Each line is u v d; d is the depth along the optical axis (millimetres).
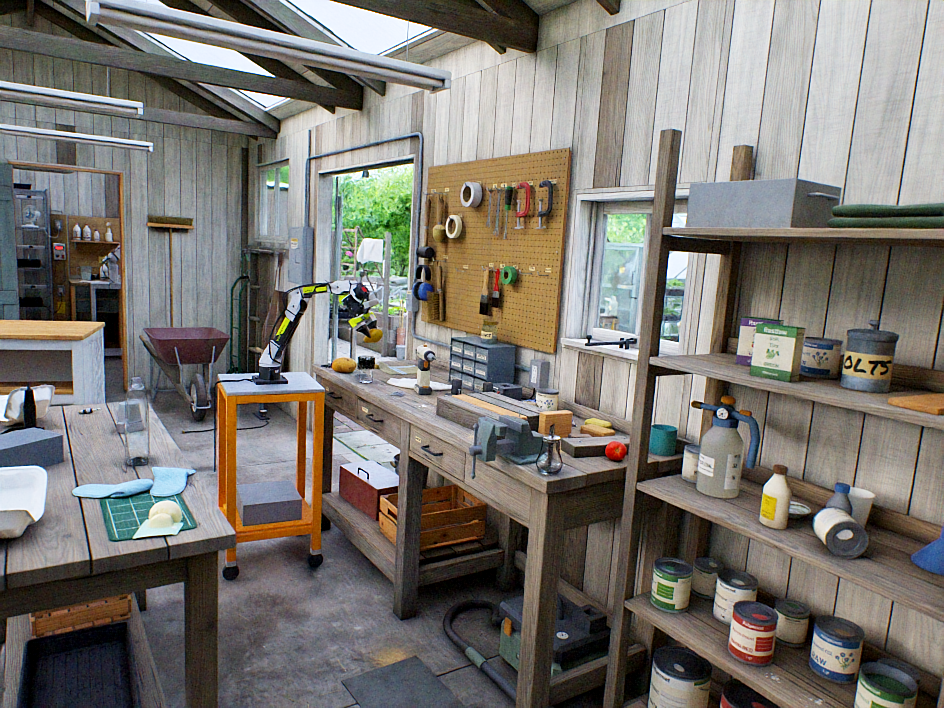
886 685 1522
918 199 1655
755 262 2033
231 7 3822
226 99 5475
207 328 6212
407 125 3840
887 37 1701
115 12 1997
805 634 1827
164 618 2663
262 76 3973
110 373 7070
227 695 2240
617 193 2497
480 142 3233
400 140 3918
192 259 6468
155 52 5149
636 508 1981
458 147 3398
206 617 1579
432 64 3582
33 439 1861
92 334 4081
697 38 2177
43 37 3380
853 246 1790
